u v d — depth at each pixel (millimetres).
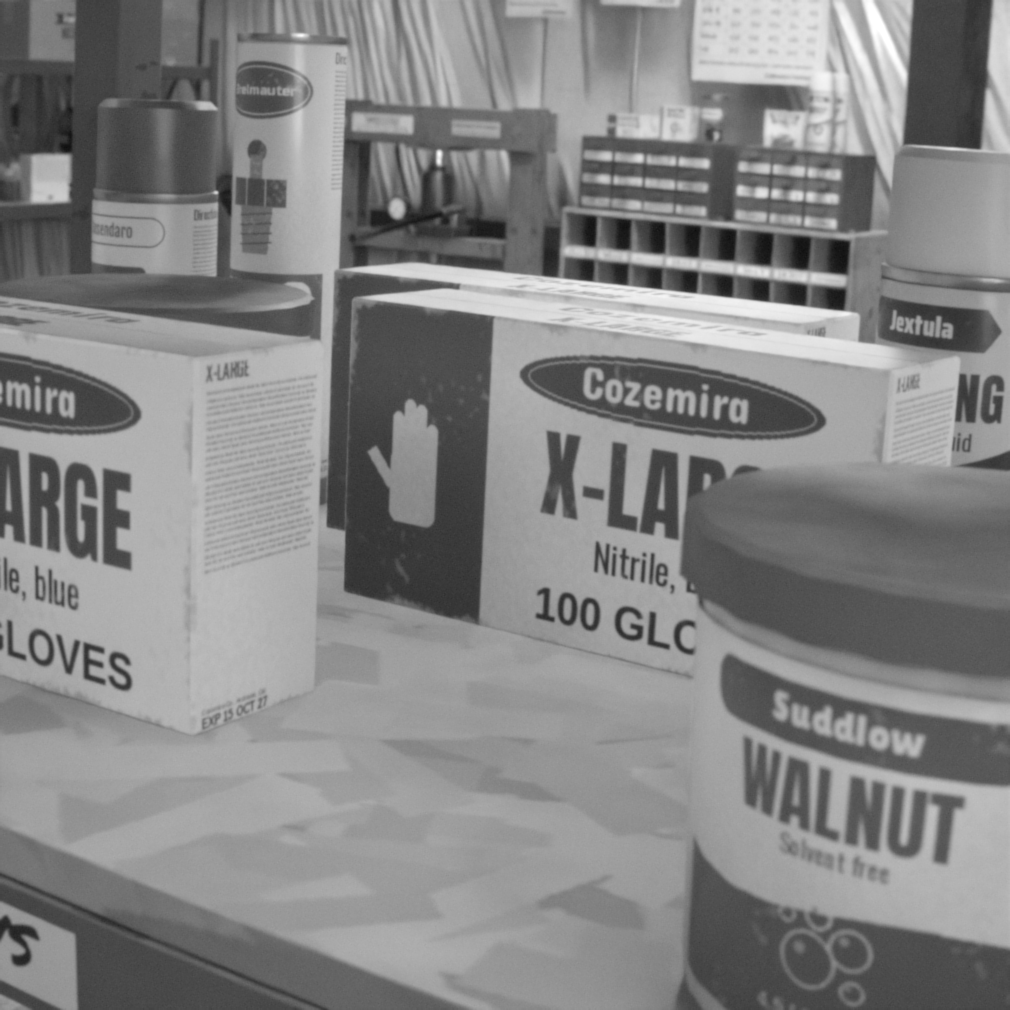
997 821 368
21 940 520
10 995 529
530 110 5003
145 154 938
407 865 511
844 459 641
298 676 644
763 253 4835
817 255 4622
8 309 671
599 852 527
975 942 376
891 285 722
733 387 662
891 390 628
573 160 5524
